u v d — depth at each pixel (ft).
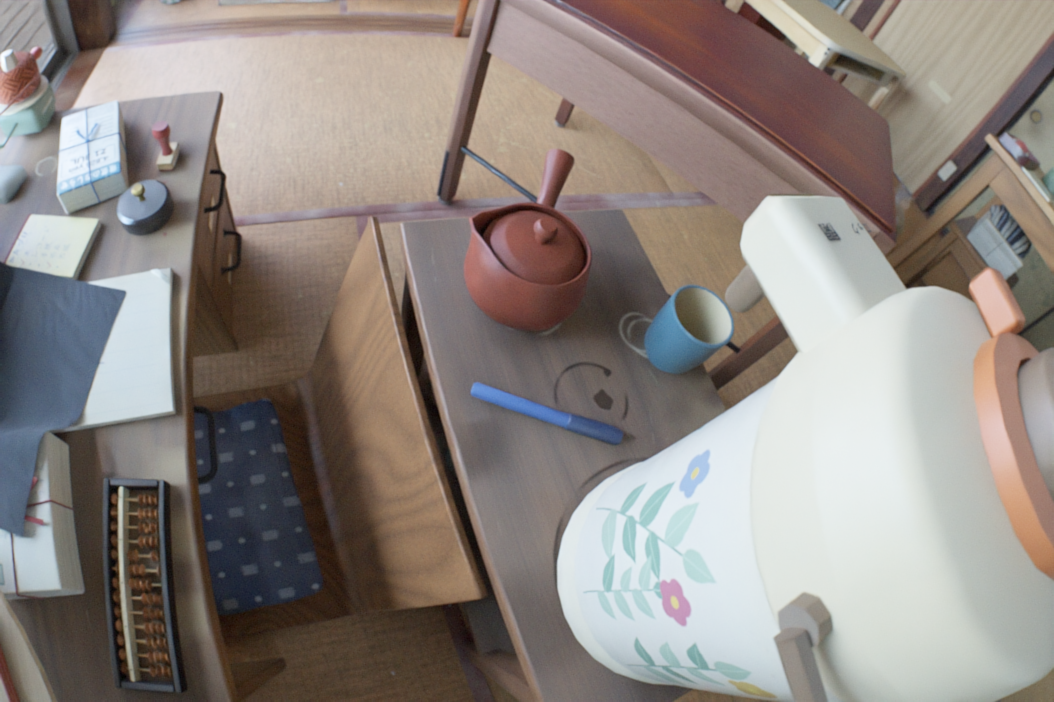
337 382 2.001
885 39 7.056
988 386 0.379
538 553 1.069
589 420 1.289
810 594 0.383
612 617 0.784
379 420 1.580
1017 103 5.090
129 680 0.702
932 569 0.292
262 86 3.924
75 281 1.314
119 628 0.783
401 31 5.126
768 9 5.601
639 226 4.231
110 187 1.554
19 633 0.510
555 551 1.083
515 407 1.257
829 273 0.592
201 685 0.812
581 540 0.996
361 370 1.731
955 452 0.350
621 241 1.814
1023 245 3.083
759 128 2.089
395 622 1.948
